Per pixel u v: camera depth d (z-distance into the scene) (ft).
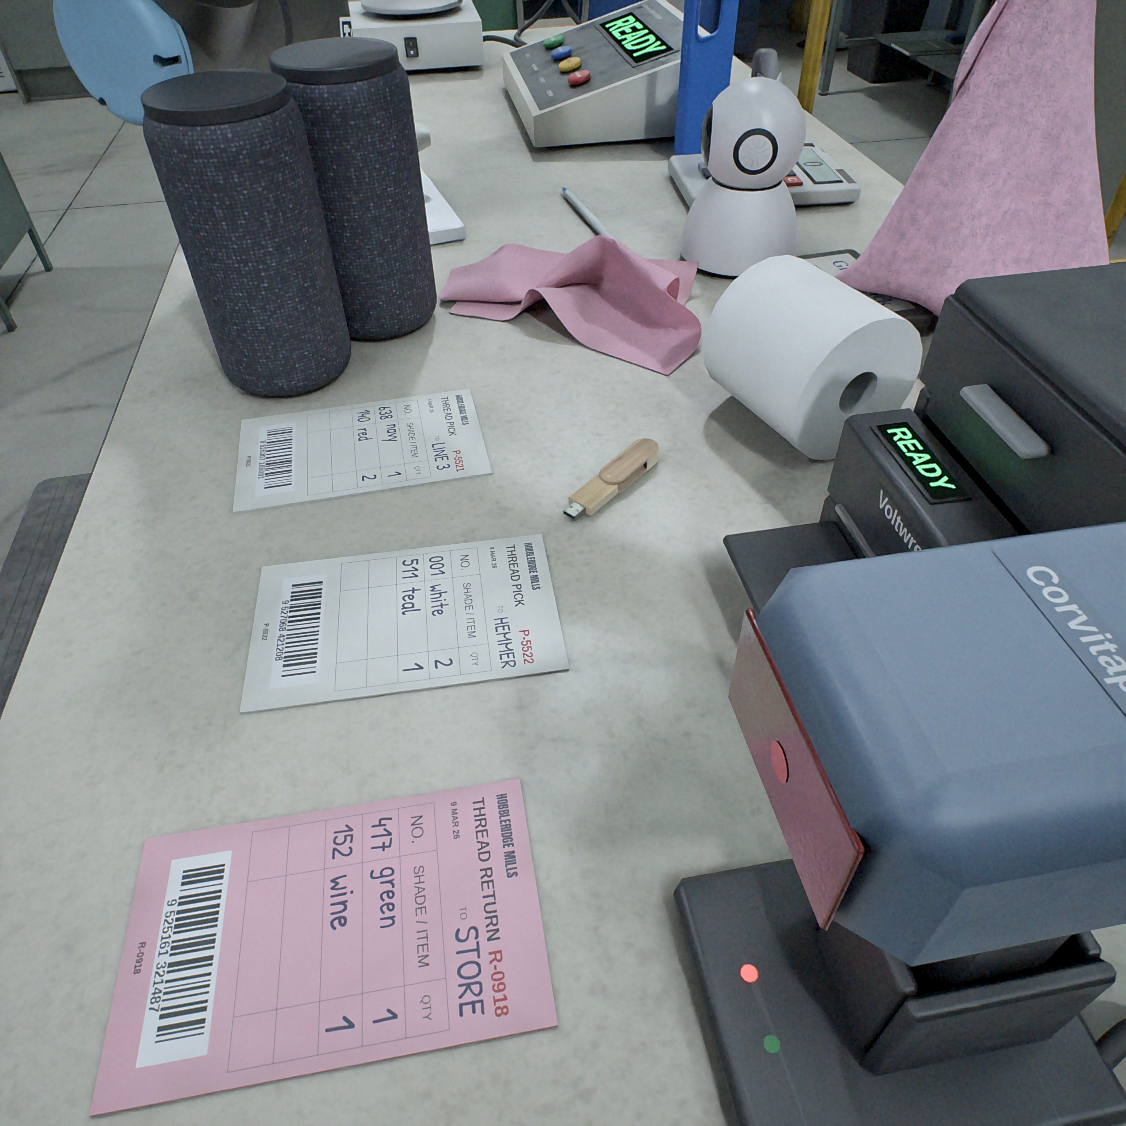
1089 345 0.961
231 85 1.434
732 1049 0.801
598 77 2.778
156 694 1.181
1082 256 1.713
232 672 1.207
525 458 1.563
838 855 0.437
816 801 0.458
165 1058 0.842
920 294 1.768
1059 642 0.457
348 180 1.625
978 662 0.448
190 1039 0.854
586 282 2.051
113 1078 0.830
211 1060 0.840
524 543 1.387
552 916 0.942
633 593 1.304
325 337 1.672
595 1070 0.830
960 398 1.106
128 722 1.147
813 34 3.529
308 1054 0.842
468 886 0.965
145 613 1.295
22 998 0.890
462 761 1.091
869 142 11.745
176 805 1.053
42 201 10.788
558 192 2.527
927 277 1.742
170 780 1.079
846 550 1.240
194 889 0.969
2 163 8.482
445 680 1.183
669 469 1.530
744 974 0.847
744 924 0.885
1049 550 0.509
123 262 9.383
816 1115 0.759
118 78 1.715
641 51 2.821
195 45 1.691
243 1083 0.825
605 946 0.916
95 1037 0.861
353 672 1.197
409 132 1.657
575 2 8.175
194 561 1.378
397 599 1.300
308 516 1.455
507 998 0.876
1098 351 0.951
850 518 1.238
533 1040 0.851
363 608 1.288
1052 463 0.952
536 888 0.961
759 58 2.627
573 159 2.734
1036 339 0.976
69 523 6.074
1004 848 0.401
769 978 0.845
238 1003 0.878
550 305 1.866
